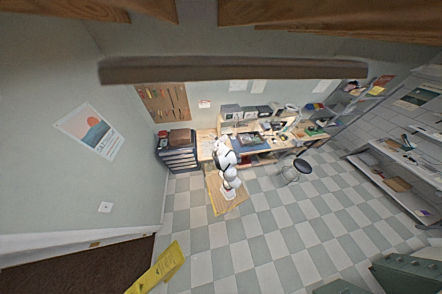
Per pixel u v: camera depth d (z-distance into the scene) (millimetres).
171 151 1553
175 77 344
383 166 2294
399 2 116
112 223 828
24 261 478
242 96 1561
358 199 1970
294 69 413
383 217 1774
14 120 437
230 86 1404
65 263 1311
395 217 1777
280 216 1757
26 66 484
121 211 929
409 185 1885
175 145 1610
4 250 375
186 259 1388
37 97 510
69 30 679
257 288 1240
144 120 1521
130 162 1128
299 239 1559
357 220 1738
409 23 277
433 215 1603
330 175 2303
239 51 1115
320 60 452
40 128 509
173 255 1286
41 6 313
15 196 417
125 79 320
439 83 1623
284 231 1622
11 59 444
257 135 1797
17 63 459
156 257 1389
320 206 1874
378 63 1540
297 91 1675
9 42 442
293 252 1462
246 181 2159
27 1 285
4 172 400
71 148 627
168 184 2063
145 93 1244
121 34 858
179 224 1643
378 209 1859
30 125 479
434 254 1290
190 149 1606
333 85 1715
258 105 1638
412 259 1205
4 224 386
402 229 1662
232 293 1211
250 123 1935
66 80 638
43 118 523
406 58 1560
